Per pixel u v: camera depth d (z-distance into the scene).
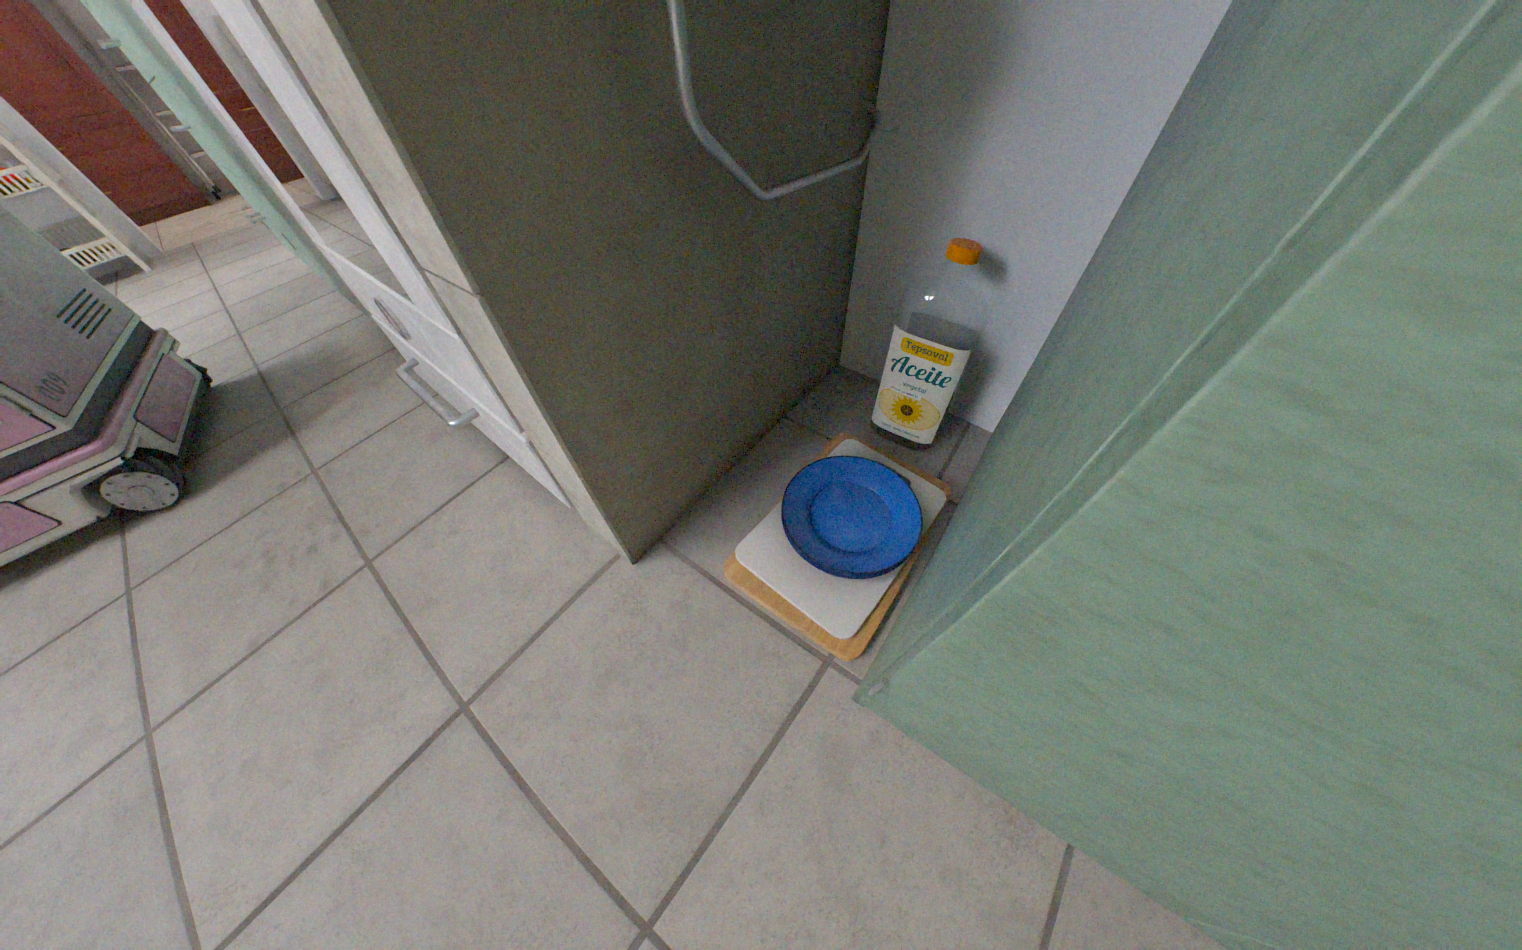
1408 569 0.062
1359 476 0.059
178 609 0.499
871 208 0.590
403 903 0.327
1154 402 0.087
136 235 1.461
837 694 0.462
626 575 0.554
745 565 0.540
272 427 0.750
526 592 0.535
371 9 0.142
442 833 0.365
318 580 0.536
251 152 0.405
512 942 0.316
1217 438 0.071
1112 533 0.100
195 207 2.085
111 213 1.378
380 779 0.390
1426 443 0.051
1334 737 0.092
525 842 0.365
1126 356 0.121
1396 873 0.106
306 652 0.471
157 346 0.693
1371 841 0.105
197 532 0.584
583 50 0.215
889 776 0.408
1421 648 0.067
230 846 0.341
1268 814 0.128
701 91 0.291
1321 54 0.072
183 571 0.538
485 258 0.234
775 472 0.667
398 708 0.436
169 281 1.320
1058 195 0.441
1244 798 0.131
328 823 0.362
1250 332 0.060
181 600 0.508
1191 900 0.226
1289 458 0.065
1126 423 0.096
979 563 0.191
